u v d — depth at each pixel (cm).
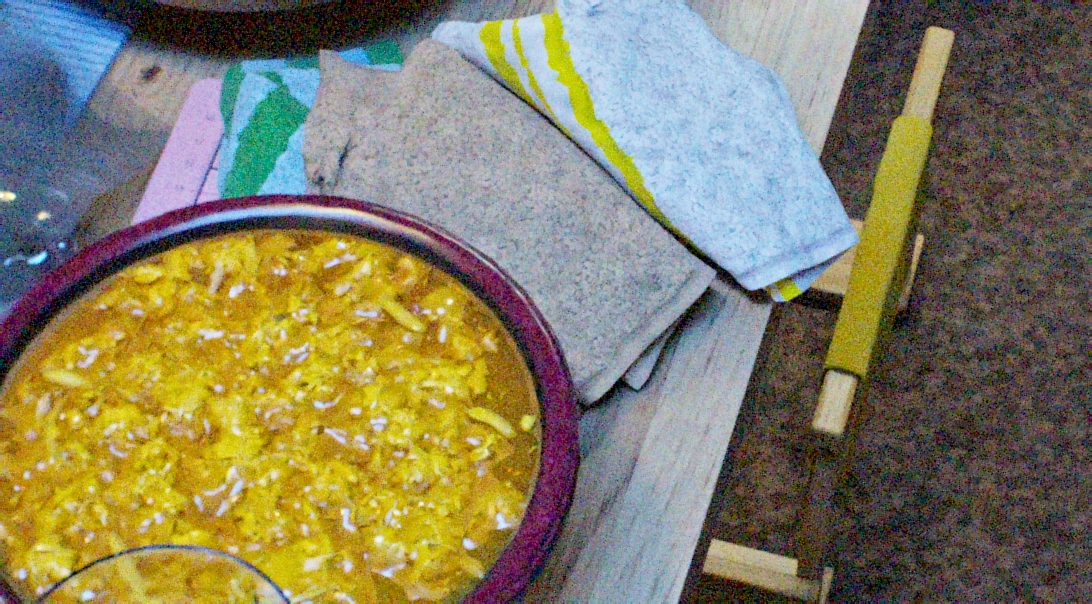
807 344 199.1
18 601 65.5
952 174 212.6
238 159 82.7
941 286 204.0
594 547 77.6
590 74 82.3
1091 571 185.9
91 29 91.3
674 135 83.1
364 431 70.5
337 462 69.5
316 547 67.5
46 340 72.2
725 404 81.7
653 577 77.0
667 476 79.6
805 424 193.7
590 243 80.5
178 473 69.2
